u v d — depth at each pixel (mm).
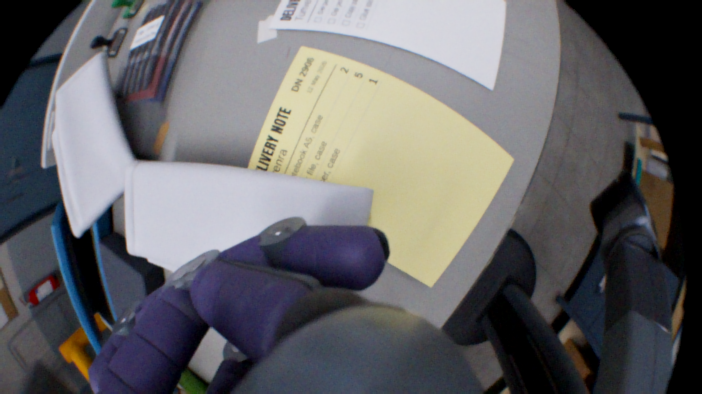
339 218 169
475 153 142
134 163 144
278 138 175
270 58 140
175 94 166
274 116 166
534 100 97
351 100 148
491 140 132
